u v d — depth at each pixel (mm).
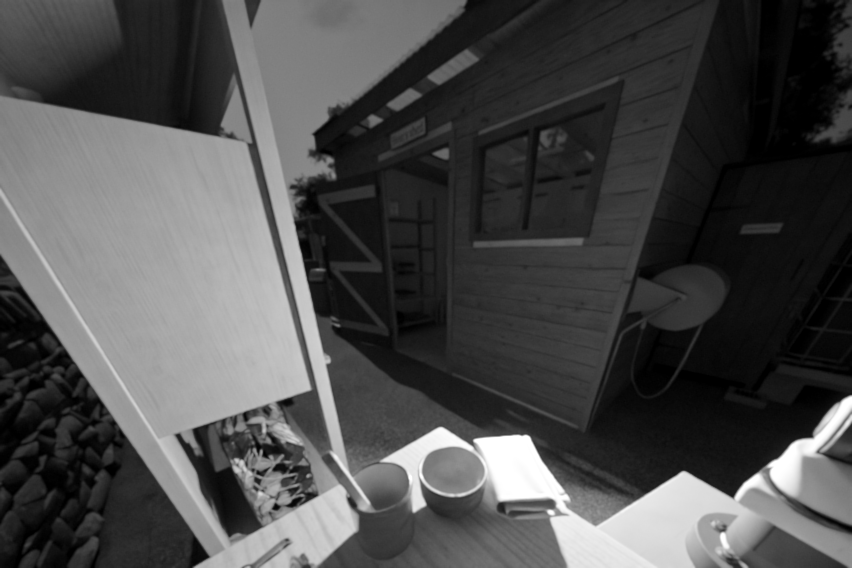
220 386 770
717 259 2198
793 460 350
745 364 2267
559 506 446
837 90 38740
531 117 1525
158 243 600
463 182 1991
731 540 426
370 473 444
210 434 1759
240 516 1210
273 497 1118
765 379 2230
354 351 3507
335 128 2708
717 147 1710
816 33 10408
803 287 1934
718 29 1067
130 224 565
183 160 584
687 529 508
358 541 425
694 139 1344
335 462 320
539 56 1419
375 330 3516
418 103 2065
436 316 4508
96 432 1673
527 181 1652
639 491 1445
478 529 462
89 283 556
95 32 737
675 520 525
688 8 1031
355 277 3362
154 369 665
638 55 1162
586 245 1543
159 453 717
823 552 337
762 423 1965
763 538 381
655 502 562
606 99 1273
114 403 629
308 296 834
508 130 1637
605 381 1690
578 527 462
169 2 704
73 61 816
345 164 3034
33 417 1297
